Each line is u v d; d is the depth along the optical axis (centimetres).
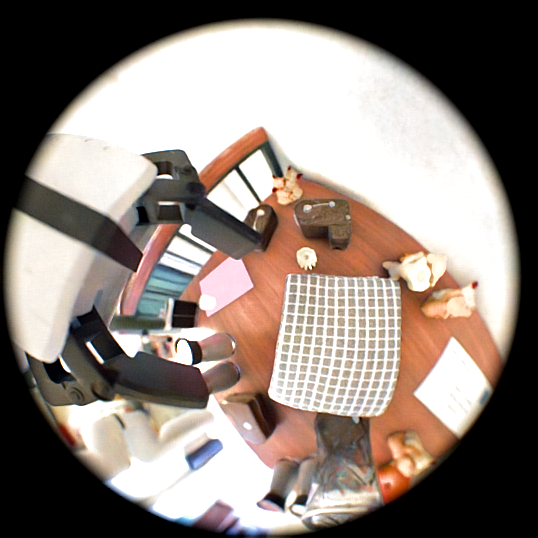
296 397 10.4
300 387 10.8
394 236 14.7
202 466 44.8
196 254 122.6
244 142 18.7
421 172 5.6
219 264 30.6
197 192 5.1
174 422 20.6
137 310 32.4
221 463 54.3
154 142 38.3
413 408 5.9
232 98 12.2
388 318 9.1
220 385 15.5
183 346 15.0
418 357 8.7
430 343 8.2
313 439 11.1
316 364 10.9
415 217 10.6
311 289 13.2
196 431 21.6
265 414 14.4
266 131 18.7
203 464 48.2
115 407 99.5
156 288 62.2
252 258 26.4
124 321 26.9
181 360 14.6
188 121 27.1
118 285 5.0
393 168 8.6
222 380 16.2
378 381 7.3
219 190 91.1
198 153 59.8
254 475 48.7
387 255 14.9
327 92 5.3
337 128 9.7
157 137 37.1
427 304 9.4
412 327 10.6
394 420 6.7
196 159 62.7
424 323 9.6
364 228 17.6
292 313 12.8
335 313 12.1
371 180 13.2
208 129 28.3
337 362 9.9
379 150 8.2
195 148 53.9
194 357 13.8
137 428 11.5
